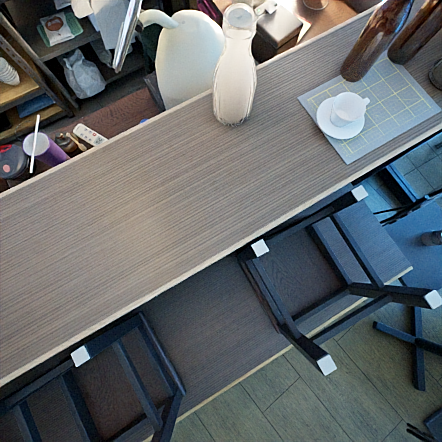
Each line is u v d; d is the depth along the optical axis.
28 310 0.518
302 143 0.602
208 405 1.460
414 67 0.649
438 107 0.620
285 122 0.615
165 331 0.881
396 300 0.617
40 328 0.511
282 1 1.103
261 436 1.427
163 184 0.579
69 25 1.492
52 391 0.840
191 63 0.612
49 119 1.792
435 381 1.490
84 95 1.718
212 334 0.879
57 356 0.863
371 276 0.683
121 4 1.359
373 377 1.493
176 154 0.596
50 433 0.814
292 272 0.893
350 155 0.593
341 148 0.597
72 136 0.912
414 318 1.523
